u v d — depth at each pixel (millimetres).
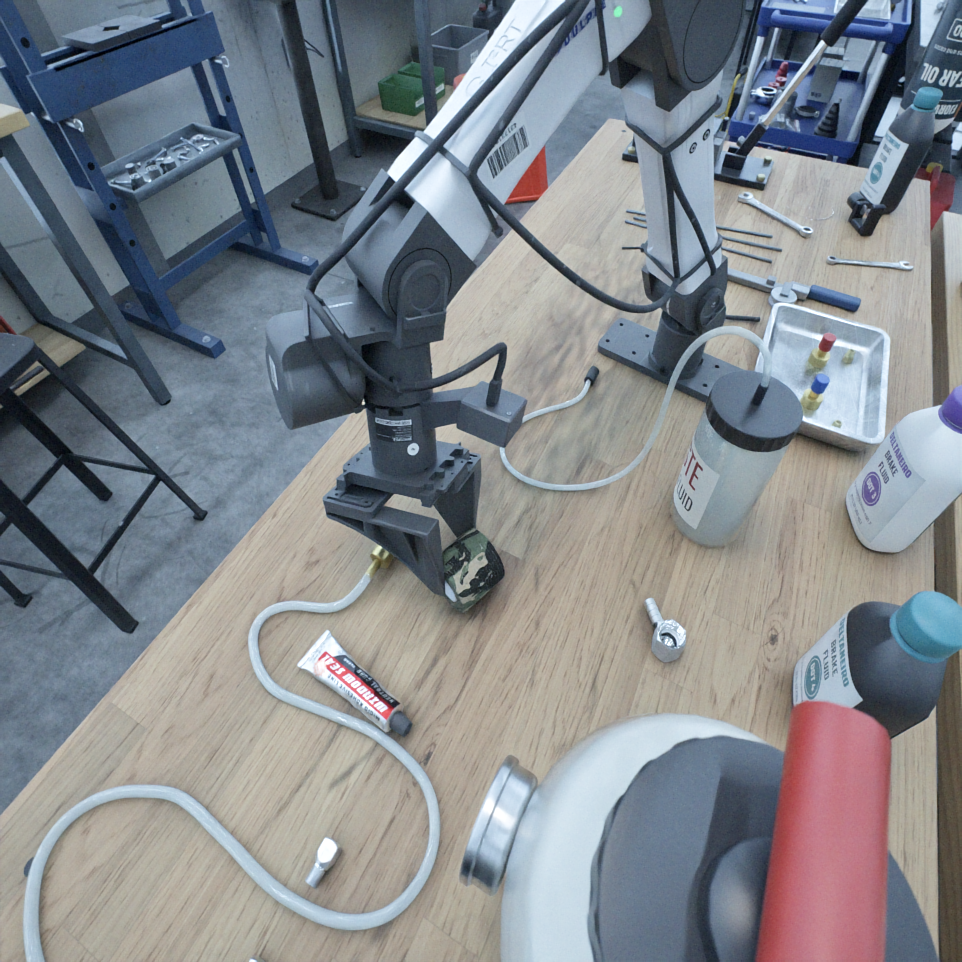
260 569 527
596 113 3556
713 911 141
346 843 393
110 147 2050
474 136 326
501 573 488
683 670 466
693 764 172
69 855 390
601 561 530
